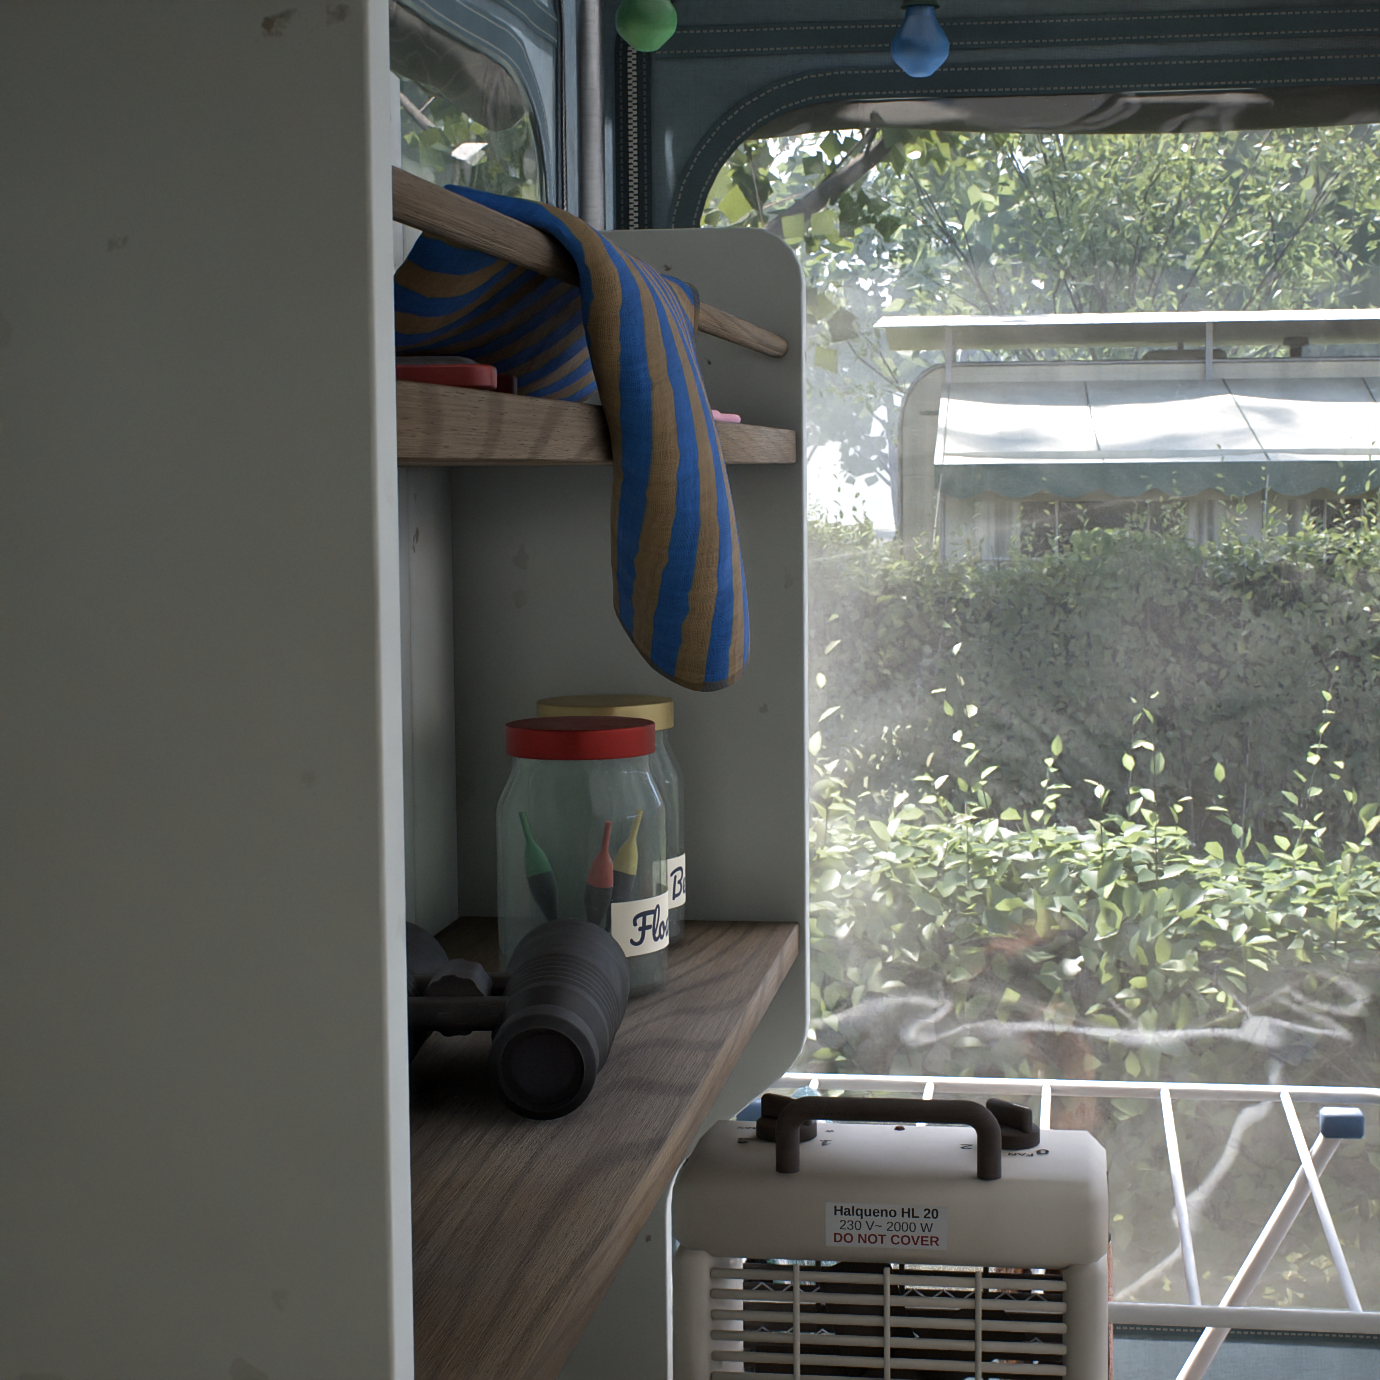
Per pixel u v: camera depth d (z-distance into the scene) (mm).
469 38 1770
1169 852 4651
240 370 543
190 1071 558
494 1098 1019
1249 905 4363
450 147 10614
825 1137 1339
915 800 12654
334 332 540
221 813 552
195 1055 558
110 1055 561
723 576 865
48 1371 569
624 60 2103
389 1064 553
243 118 539
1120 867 4099
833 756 13247
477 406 649
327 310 540
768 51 2086
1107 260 27586
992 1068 4447
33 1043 563
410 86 39172
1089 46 2053
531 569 1417
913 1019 4466
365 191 536
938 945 4504
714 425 854
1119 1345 2144
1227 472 12986
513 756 1207
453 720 1424
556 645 1419
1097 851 4429
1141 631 12627
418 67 1758
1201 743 12389
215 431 545
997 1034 4444
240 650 549
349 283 538
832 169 13715
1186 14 2034
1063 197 24674
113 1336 566
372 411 540
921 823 12719
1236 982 4214
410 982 1045
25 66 545
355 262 538
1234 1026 4241
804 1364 1275
